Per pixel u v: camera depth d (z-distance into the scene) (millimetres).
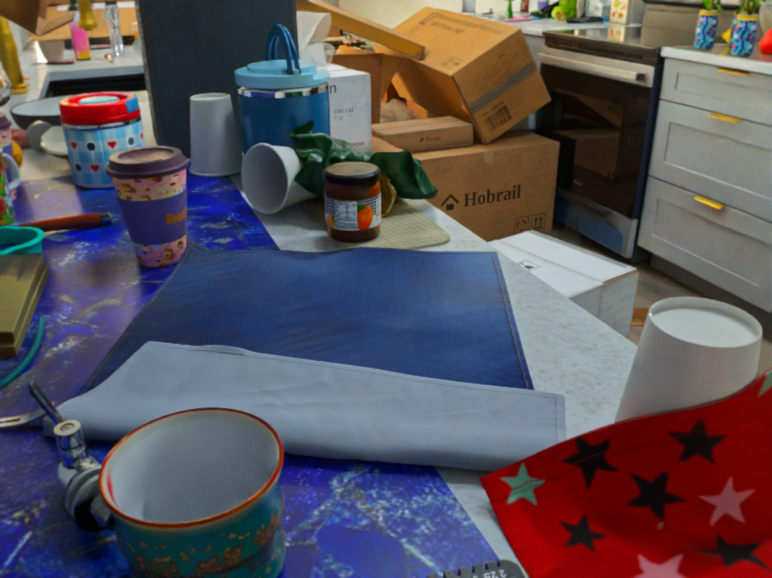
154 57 1078
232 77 1132
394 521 401
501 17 3739
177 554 312
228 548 319
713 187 2460
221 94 1065
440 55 3145
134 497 359
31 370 555
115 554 380
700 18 2443
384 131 2947
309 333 603
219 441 381
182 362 560
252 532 326
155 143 1265
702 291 2722
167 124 1126
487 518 406
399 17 6208
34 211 918
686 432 371
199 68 1108
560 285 1667
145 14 1048
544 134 3313
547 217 3280
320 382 531
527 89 3040
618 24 3440
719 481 377
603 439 395
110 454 345
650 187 2760
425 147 3006
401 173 870
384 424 465
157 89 1099
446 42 3236
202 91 1124
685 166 2575
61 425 397
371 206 779
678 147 2591
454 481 436
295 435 451
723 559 353
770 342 2375
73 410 478
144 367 553
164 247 731
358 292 682
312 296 669
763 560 353
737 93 2299
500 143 3128
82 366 560
